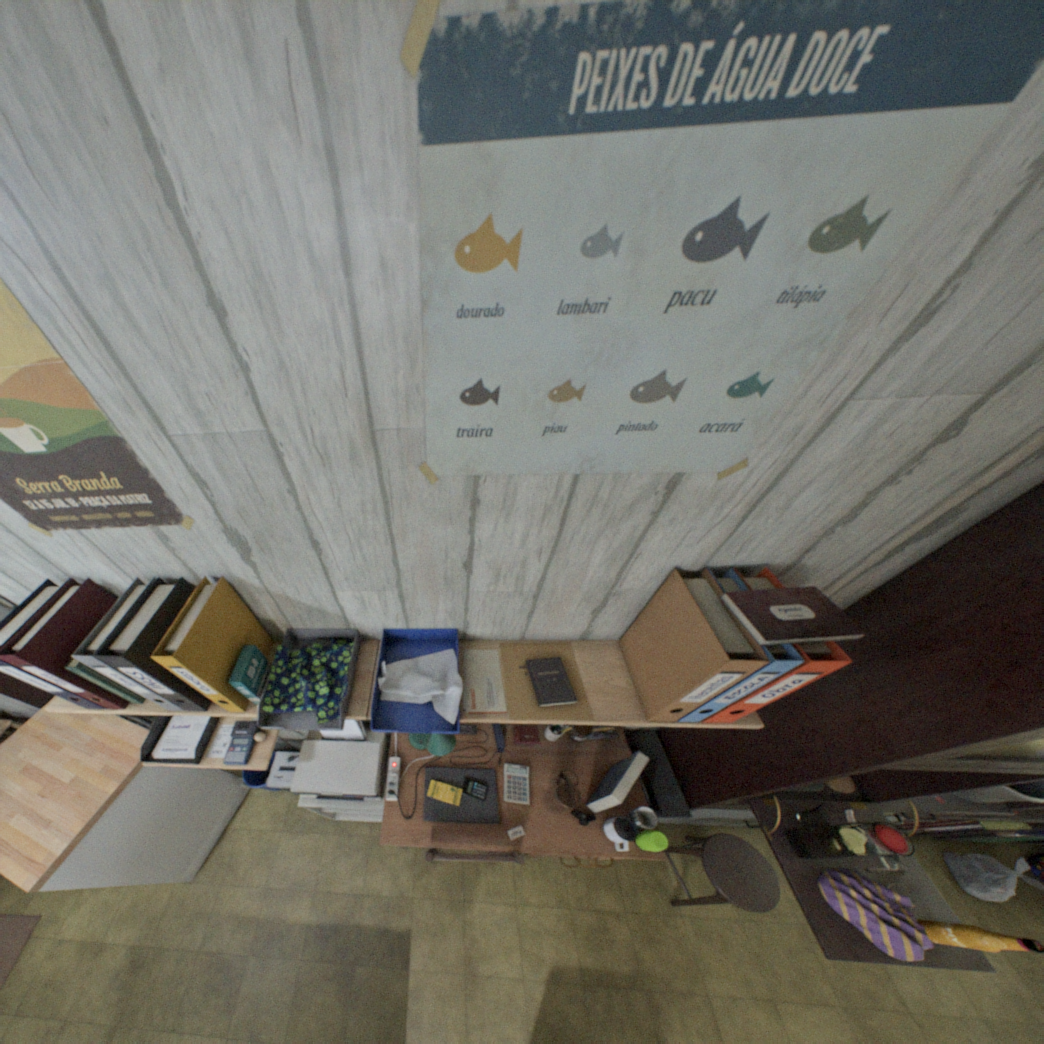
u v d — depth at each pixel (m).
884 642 0.801
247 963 1.708
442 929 1.738
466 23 0.294
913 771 1.076
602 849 1.292
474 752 1.553
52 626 0.828
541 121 0.330
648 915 1.719
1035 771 0.796
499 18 0.291
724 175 0.351
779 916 1.684
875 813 1.148
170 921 1.833
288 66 0.314
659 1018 1.504
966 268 0.395
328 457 0.619
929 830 1.678
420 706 0.953
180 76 0.321
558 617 0.976
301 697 0.988
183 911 1.856
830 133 0.328
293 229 0.396
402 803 1.439
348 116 0.334
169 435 0.601
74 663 0.848
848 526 0.685
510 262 0.408
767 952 1.609
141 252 0.417
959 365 0.468
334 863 1.947
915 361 0.467
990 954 1.557
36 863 1.234
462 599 0.931
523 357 0.483
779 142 0.333
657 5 0.284
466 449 0.594
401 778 1.482
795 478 0.609
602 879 1.821
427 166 0.355
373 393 0.531
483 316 0.449
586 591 0.881
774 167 0.345
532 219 0.380
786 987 1.536
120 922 1.845
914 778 1.073
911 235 0.377
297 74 0.317
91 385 0.541
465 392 0.523
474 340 0.470
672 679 0.787
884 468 0.587
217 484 0.676
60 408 0.571
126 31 0.305
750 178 0.351
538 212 0.376
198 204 0.384
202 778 1.818
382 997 1.602
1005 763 0.762
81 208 0.391
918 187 0.351
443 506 0.692
